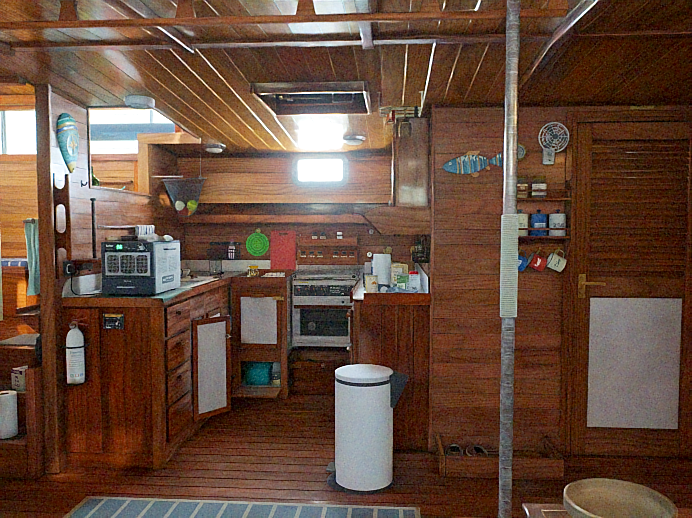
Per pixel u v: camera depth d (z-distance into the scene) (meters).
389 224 3.505
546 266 3.450
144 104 3.349
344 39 2.444
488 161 3.431
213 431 3.909
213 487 3.074
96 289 3.633
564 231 3.345
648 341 3.445
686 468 3.321
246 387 4.636
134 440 3.297
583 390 3.477
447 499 2.936
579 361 3.470
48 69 2.880
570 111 3.381
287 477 3.191
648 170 3.382
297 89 3.055
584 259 3.434
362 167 4.911
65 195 3.173
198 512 2.791
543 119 3.404
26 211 5.290
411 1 2.006
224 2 2.009
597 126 3.387
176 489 3.043
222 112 3.658
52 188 3.156
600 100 3.348
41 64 2.816
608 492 1.744
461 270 3.487
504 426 1.787
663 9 2.093
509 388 1.778
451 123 3.442
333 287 4.613
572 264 3.429
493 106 3.412
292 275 4.627
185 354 3.629
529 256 3.432
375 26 2.294
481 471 3.184
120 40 2.489
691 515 1.796
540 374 3.488
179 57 2.711
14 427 3.246
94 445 3.302
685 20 2.227
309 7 1.925
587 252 3.431
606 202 3.412
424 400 3.548
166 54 2.668
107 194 3.796
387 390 3.020
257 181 4.980
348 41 2.455
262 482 3.128
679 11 2.116
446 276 3.495
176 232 5.018
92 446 3.304
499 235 3.459
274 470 3.283
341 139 4.399
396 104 3.455
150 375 3.269
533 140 3.415
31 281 3.203
